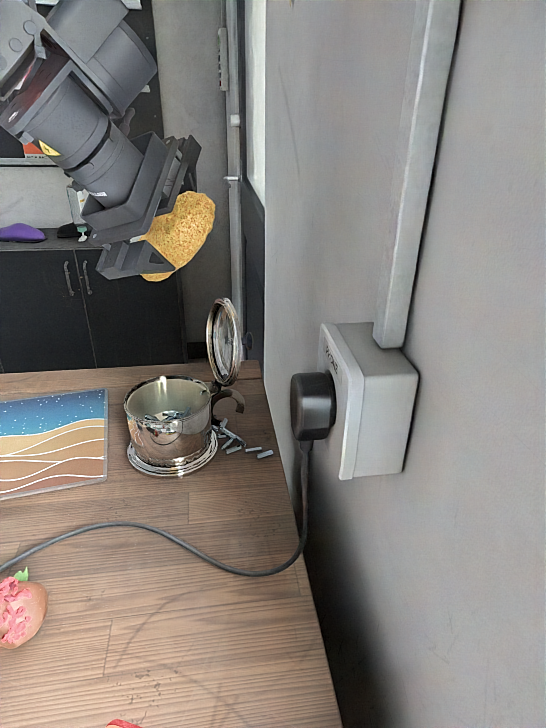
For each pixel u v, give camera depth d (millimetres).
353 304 438
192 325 2611
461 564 269
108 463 585
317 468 634
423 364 301
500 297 219
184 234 465
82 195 2034
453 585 280
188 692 369
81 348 2224
